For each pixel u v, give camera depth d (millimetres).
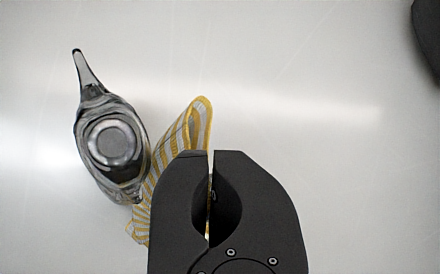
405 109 578
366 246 574
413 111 580
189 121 360
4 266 501
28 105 501
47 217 507
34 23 499
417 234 586
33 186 504
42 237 507
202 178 249
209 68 534
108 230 519
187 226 218
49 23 502
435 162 587
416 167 583
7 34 495
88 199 514
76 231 513
